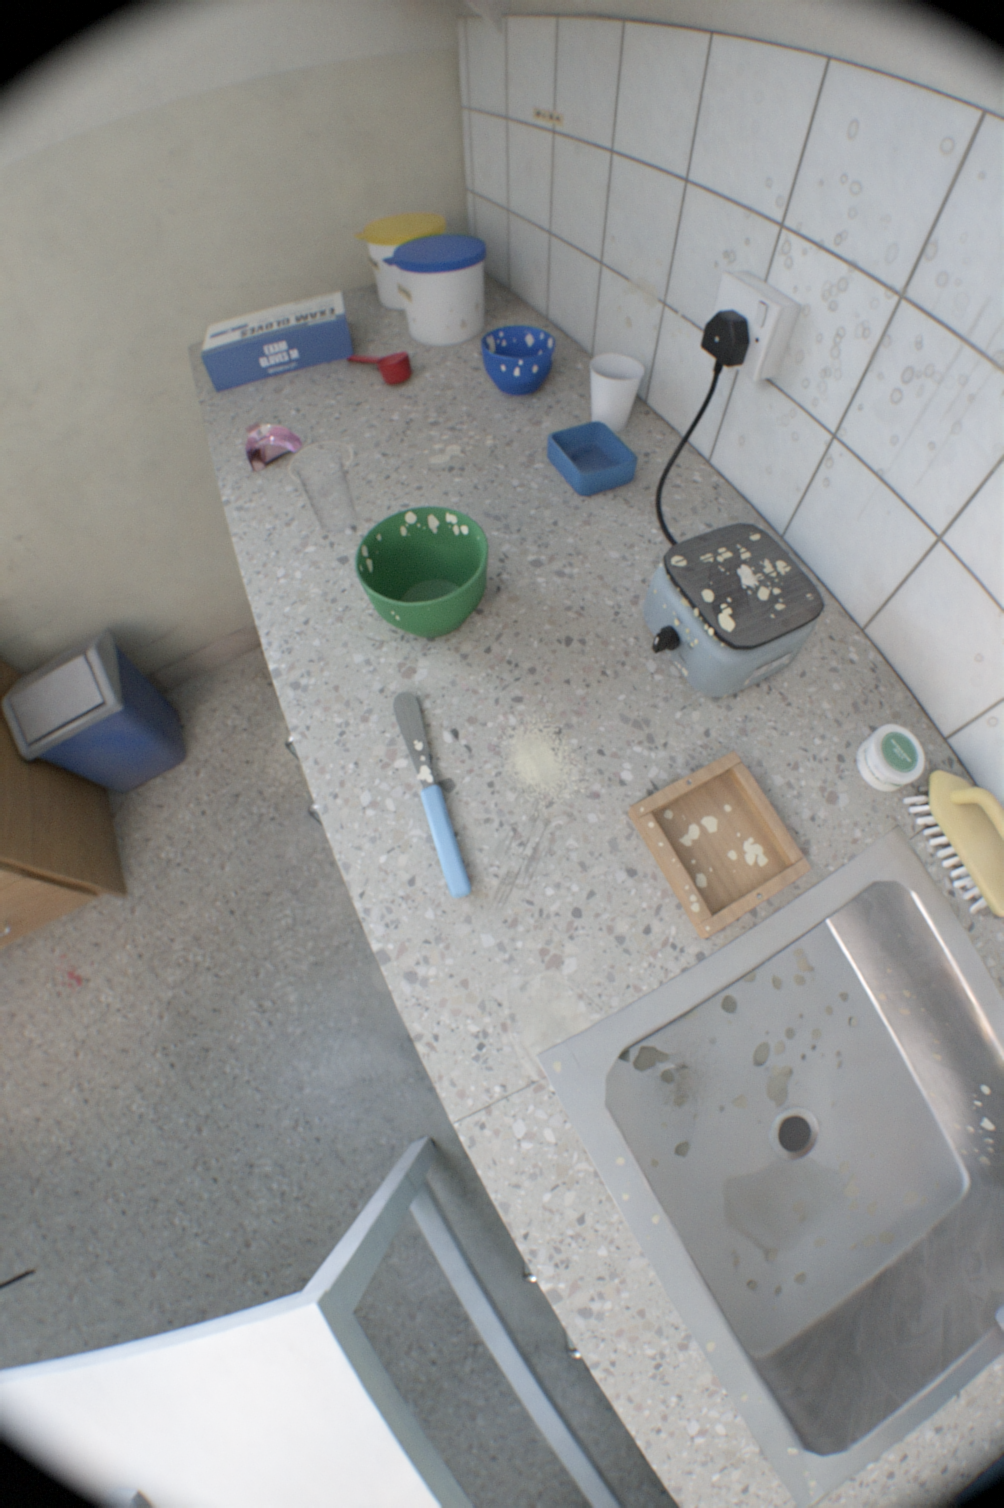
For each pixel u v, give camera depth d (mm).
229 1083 1134
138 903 1293
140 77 417
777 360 467
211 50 430
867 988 559
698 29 295
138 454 937
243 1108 1113
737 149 358
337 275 840
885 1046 534
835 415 451
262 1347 381
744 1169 489
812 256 372
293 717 504
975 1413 253
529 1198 354
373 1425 353
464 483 628
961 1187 463
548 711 509
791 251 386
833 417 454
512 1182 358
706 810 467
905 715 514
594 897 444
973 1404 257
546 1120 377
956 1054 444
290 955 1260
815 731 505
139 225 597
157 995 1205
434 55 554
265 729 1494
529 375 659
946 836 436
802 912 437
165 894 1306
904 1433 254
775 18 250
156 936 1262
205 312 779
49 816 1099
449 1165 1084
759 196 375
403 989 414
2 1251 895
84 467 889
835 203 322
